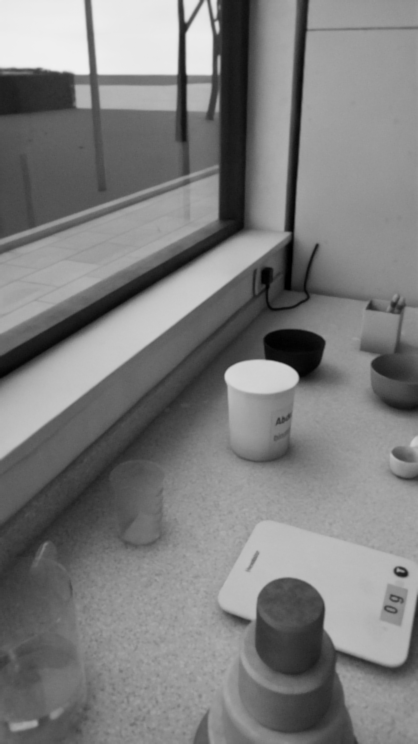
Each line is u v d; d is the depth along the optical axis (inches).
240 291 58.65
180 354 48.27
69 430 35.58
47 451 33.92
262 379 38.48
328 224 65.71
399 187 61.33
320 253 67.38
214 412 45.28
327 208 65.04
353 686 25.32
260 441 38.81
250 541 32.00
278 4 59.21
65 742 23.21
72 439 36.05
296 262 68.92
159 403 44.53
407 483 37.61
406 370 48.15
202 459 39.88
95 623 28.16
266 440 38.79
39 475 33.63
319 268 68.14
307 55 59.69
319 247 67.15
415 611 28.80
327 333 58.63
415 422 44.03
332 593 28.86
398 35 55.99
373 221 63.71
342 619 27.50
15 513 32.25
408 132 58.96
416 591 28.97
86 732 23.56
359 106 59.73
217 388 48.64
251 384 37.87
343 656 26.60
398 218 62.60
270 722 17.73
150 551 32.33
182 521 34.46
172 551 32.33
